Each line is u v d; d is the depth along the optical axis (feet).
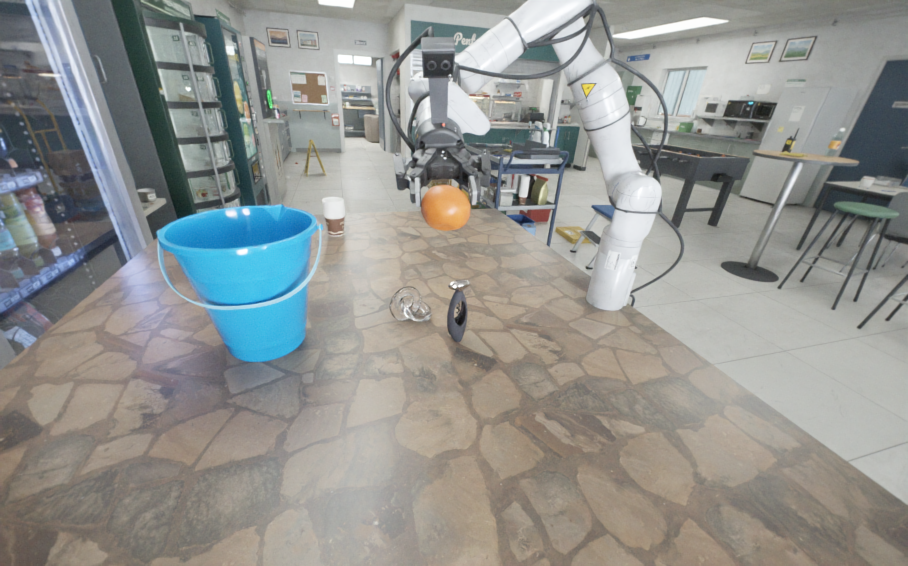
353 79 37.734
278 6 22.300
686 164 14.013
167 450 1.675
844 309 9.333
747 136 21.680
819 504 1.590
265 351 2.189
